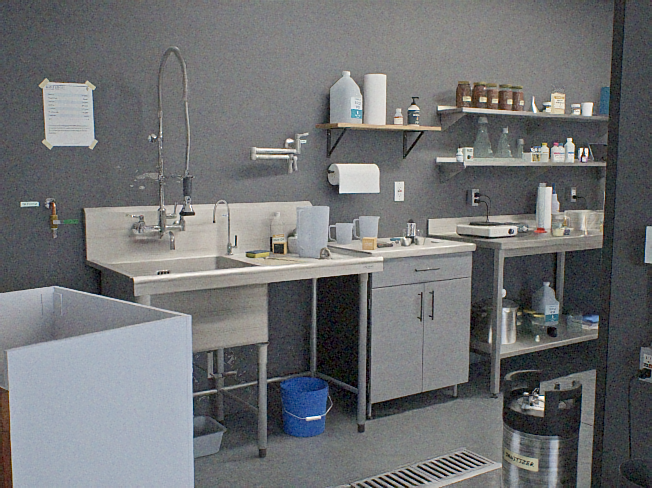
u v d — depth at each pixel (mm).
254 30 3765
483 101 4502
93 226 3346
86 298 2583
